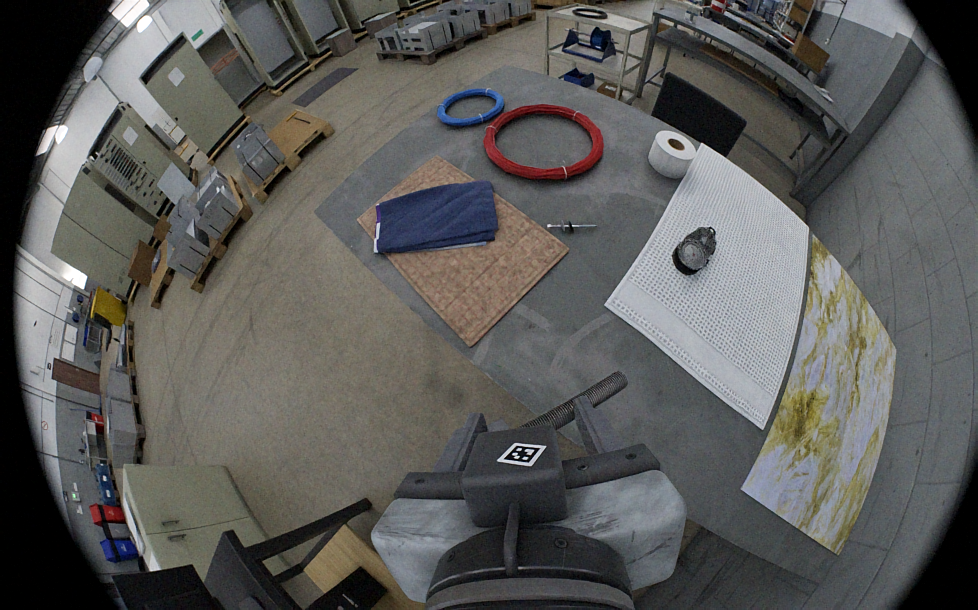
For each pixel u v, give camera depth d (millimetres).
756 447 339
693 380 399
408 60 2519
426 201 540
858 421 283
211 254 1653
